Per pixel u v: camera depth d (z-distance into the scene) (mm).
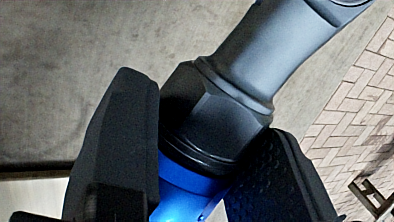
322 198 98
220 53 93
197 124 85
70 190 60
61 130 181
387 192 3933
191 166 88
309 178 101
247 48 91
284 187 99
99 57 171
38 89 152
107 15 157
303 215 90
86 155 57
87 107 186
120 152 53
